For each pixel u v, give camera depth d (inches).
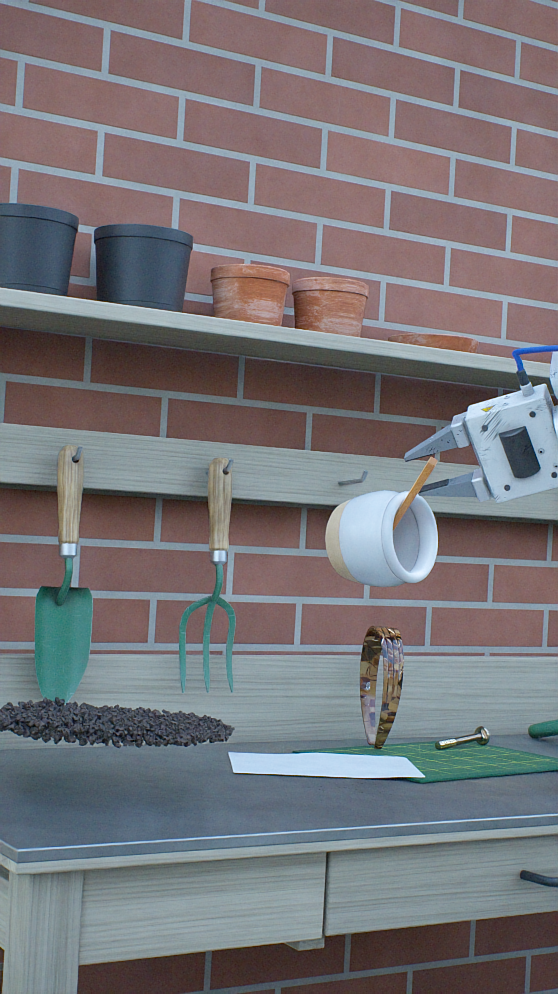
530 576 86.62
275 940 53.34
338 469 76.76
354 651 80.29
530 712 83.32
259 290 70.95
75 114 71.71
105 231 68.02
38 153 70.74
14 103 70.11
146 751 68.99
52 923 48.66
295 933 53.77
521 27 85.98
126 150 73.11
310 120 78.60
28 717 57.07
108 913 49.95
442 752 72.90
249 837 51.53
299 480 75.54
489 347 84.93
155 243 67.58
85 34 71.95
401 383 81.77
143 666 70.91
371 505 59.11
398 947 81.93
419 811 57.61
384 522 58.29
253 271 70.74
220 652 76.03
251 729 74.01
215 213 75.70
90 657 69.50
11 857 47.51
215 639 75.87
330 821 54.61
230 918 52.38
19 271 64.59
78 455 66.85
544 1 86.86
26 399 70.52
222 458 71.42
